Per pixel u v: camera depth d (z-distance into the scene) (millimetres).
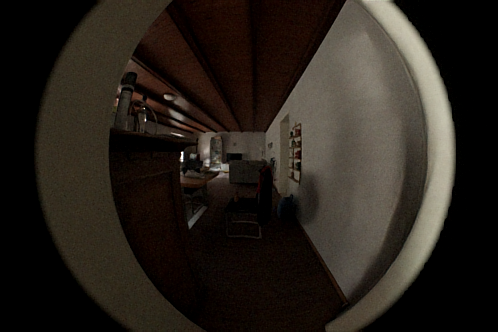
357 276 264
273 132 4541
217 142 7426
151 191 339
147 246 250
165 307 81
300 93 1698
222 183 4343
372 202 428
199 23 692
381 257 180
